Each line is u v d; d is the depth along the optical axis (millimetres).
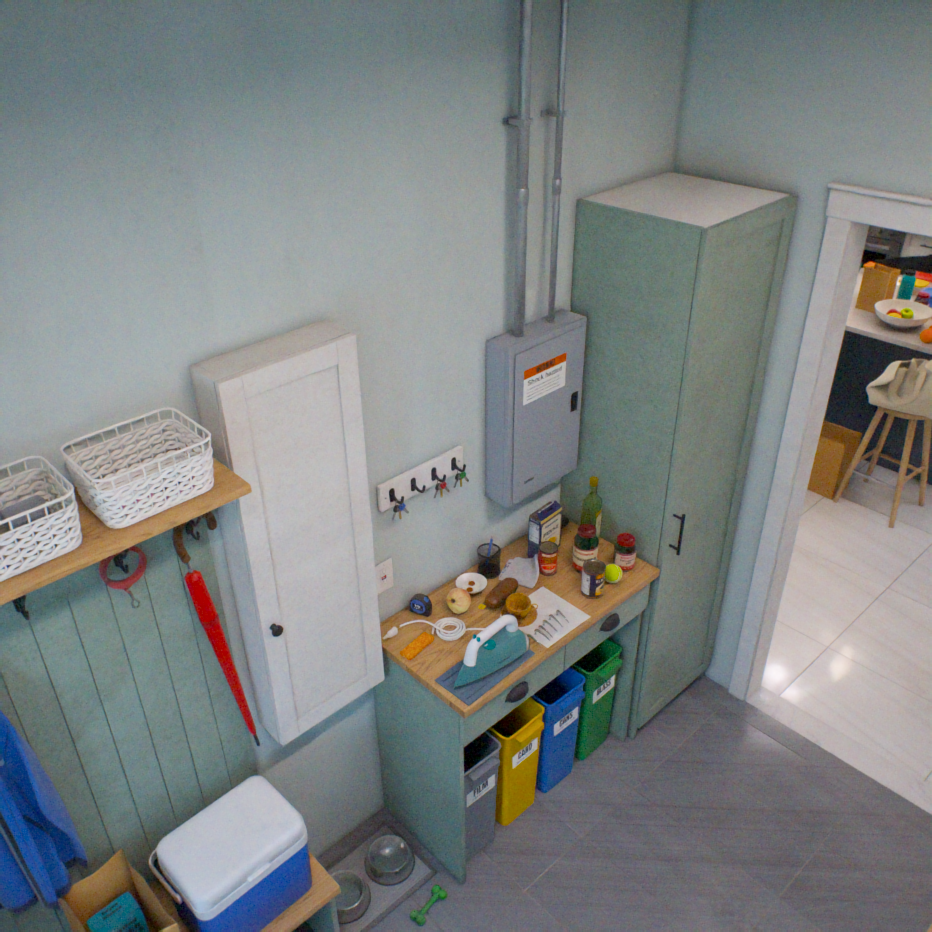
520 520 3190
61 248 1720
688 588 3300
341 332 2152
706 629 3589
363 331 2332
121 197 1761
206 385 1974
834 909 2912
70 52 1598
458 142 2306
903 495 4964
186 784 2511
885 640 3979
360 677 2694
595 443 3057
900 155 2456
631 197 2720
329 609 2476
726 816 3224
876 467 5224
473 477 2901
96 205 1734
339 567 2438
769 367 3019
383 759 3130
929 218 2445
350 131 2068
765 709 3648
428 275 2415
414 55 2109
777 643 3983
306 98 1957
